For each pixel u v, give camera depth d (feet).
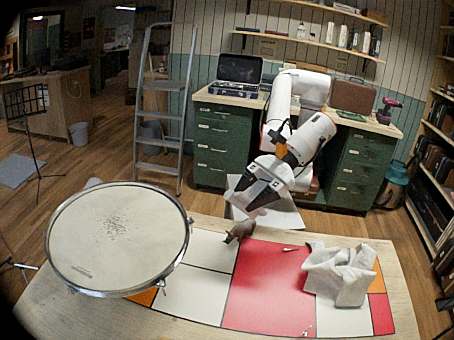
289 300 1.819
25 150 7.643
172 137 8.059
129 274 1.331
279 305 1.771
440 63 5.560
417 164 6.350
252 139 7.046
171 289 1.785
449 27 4.488
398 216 6.867
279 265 2.155
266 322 1.621
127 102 13.851
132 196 2.008
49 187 6.013
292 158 1.980
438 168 5.498
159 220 1.812
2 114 10.684
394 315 1.623
